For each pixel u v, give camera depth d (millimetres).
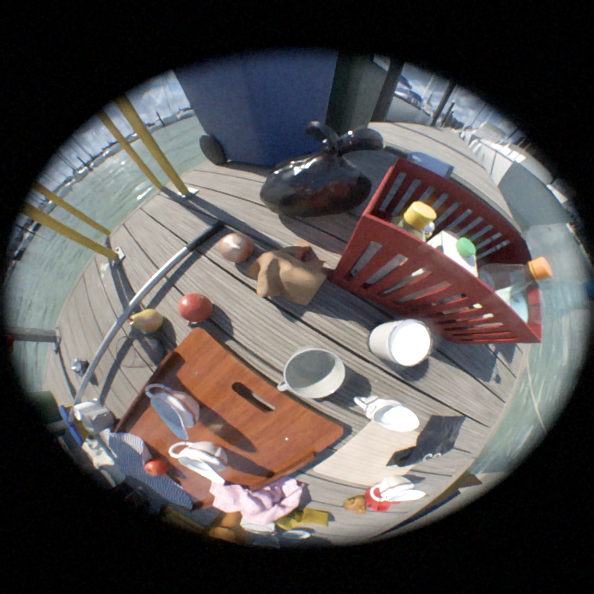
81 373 218
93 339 300
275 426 229
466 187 508
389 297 274
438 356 290
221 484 156
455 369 276
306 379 275
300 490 173
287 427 228
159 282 355
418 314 272
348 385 283
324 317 325
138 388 267
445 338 298
